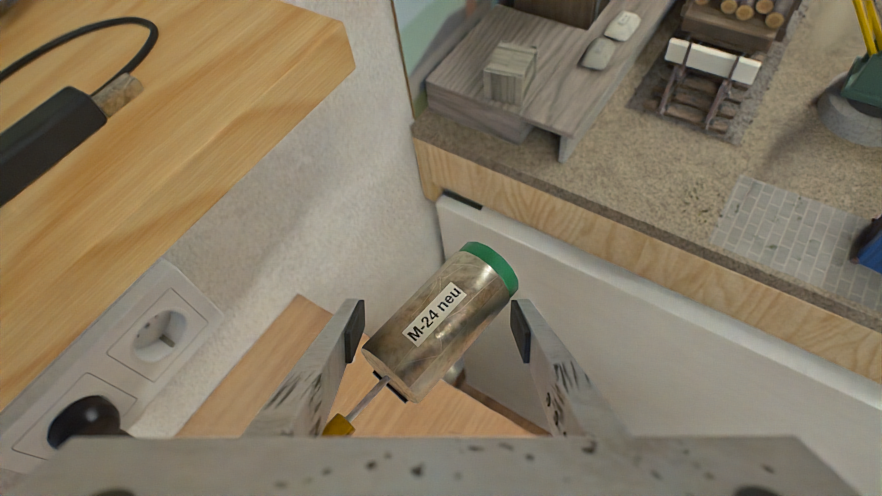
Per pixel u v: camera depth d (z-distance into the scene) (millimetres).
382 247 686
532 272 707
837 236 480
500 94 542
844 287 454
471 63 587
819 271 464
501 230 677
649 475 68
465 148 581
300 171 488
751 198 510
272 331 540
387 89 547
